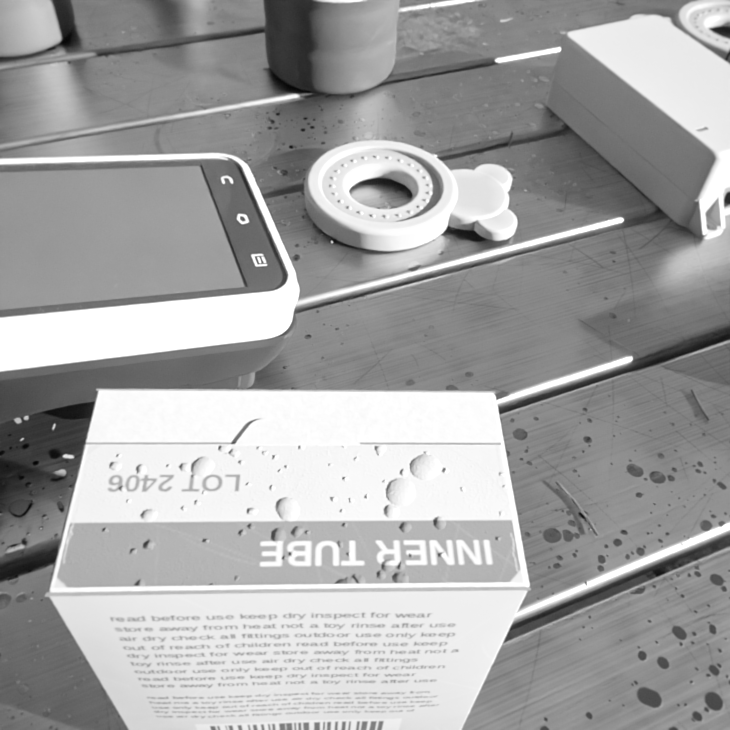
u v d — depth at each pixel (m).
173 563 0.139
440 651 0.160
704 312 0.328
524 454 0.276
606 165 0.394
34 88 0.410
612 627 0.236
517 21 0.490
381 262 0.337
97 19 0.462
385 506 0.149
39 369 0.239
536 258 0.344
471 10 0.496
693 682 0.227
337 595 0.140
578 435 0.282
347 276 0.330
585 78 0.391
